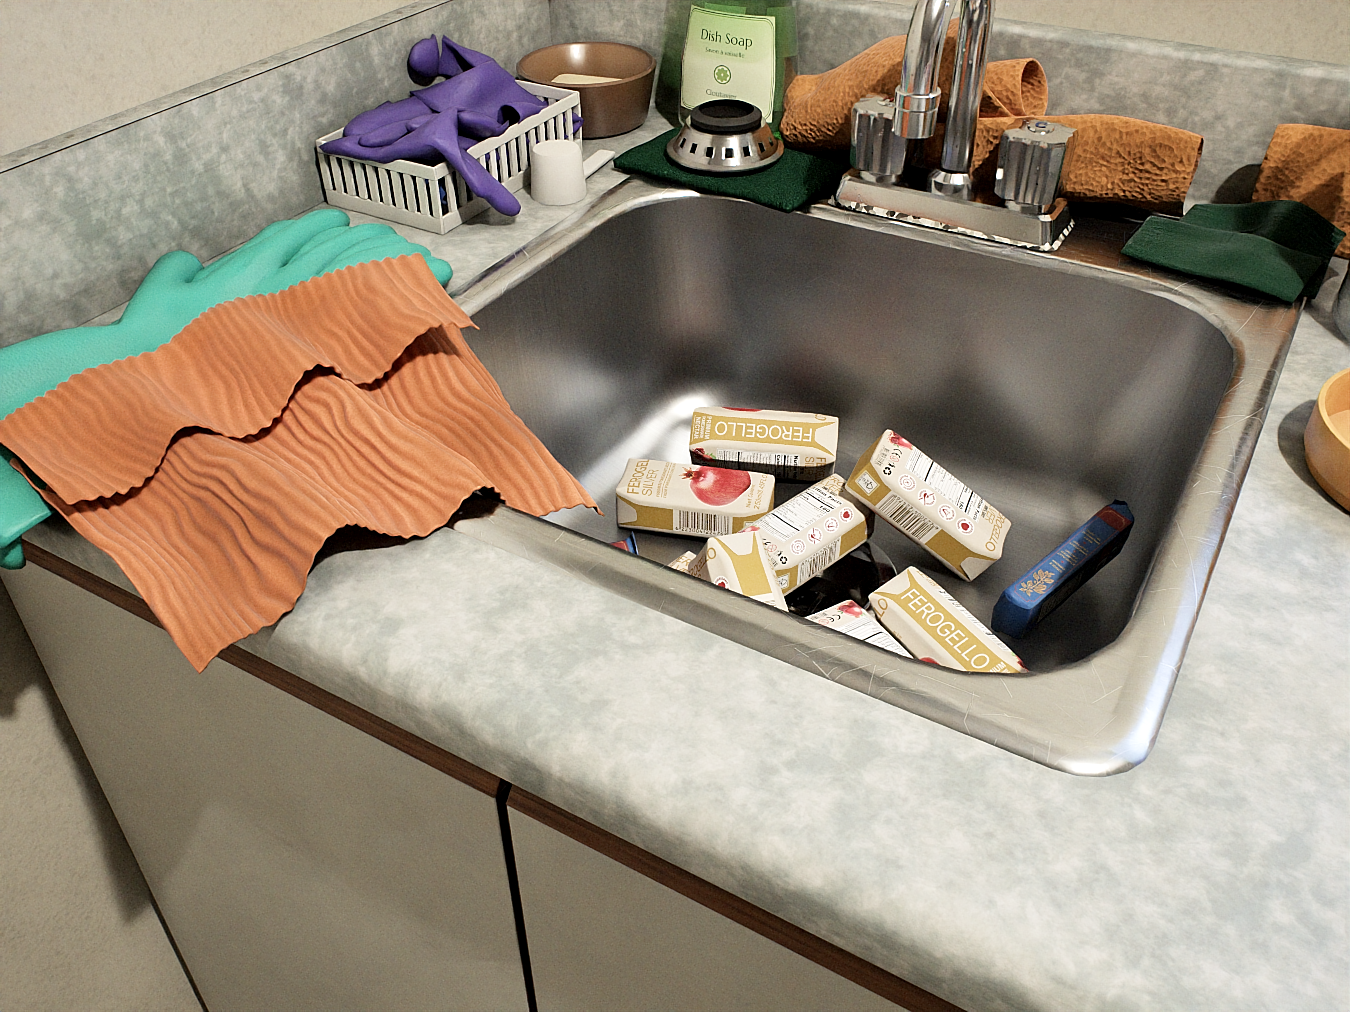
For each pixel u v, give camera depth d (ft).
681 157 2.770
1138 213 2.632
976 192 2.555
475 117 2.553
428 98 2.831
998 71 2.527
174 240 2.420
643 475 2.644
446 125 2.511
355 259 2.332
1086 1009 1.181
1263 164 2.420
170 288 2.273
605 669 1.538
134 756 2.485
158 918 3.113
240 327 2.015
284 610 1.623
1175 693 1.490
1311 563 1.684
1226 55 2.473
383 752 1.858
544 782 1.479
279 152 2.587
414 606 1.639
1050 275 2.456
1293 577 1.661
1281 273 2.284
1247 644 1.557
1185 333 2.330
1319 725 1.445
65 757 2.674
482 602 1.644
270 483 1.728
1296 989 1.174
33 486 1.818
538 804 1.714
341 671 1.604
